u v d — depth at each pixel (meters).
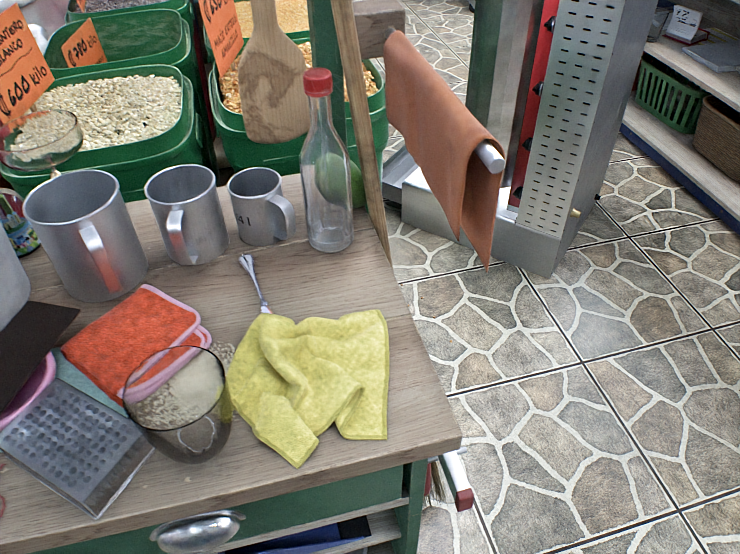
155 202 0.650
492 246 1.844
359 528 0.811
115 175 0.923
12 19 0.953
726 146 1.994
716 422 1.396
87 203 0.691
